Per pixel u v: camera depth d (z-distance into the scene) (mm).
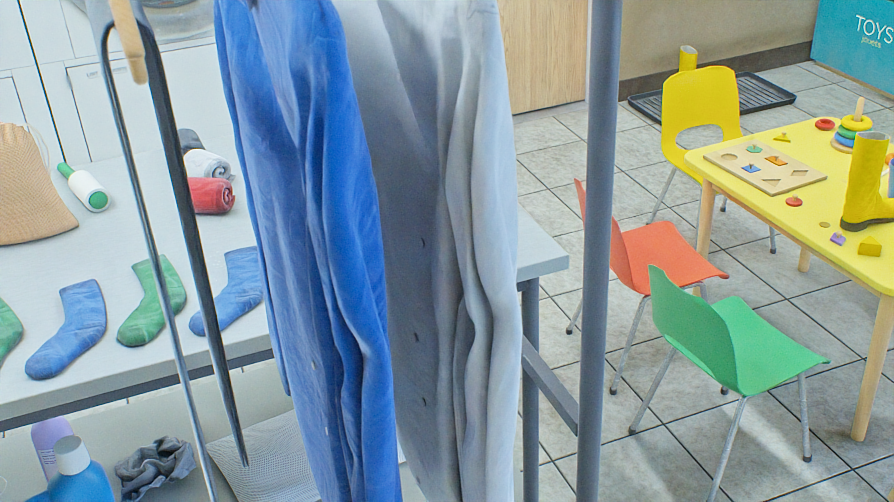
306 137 742
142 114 3489
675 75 3064
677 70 4304
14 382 1361
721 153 2645
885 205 2286
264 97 981
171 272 1569
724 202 3351
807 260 3005
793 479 2278
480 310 820
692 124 3143
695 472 2312
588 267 1141
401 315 1128
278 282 1100
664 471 2320
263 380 2309
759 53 4434
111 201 1823
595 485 1331
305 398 1150
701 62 4337
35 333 1461
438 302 913
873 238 2189
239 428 983
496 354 828
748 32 4355
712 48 4322
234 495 1988
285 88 775
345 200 696
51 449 1967
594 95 1025
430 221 1007
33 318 1497
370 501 859
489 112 714
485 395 883
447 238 862
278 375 2322
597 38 991
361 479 885
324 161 682
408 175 1020
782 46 4469
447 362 953
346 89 673
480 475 940
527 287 1633
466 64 717
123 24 644
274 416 2194
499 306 798
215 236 1689
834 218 2336
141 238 1696
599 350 1203
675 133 3130
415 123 987
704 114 3144
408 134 1004
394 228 1056
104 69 721
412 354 1129
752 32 4364
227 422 2185
